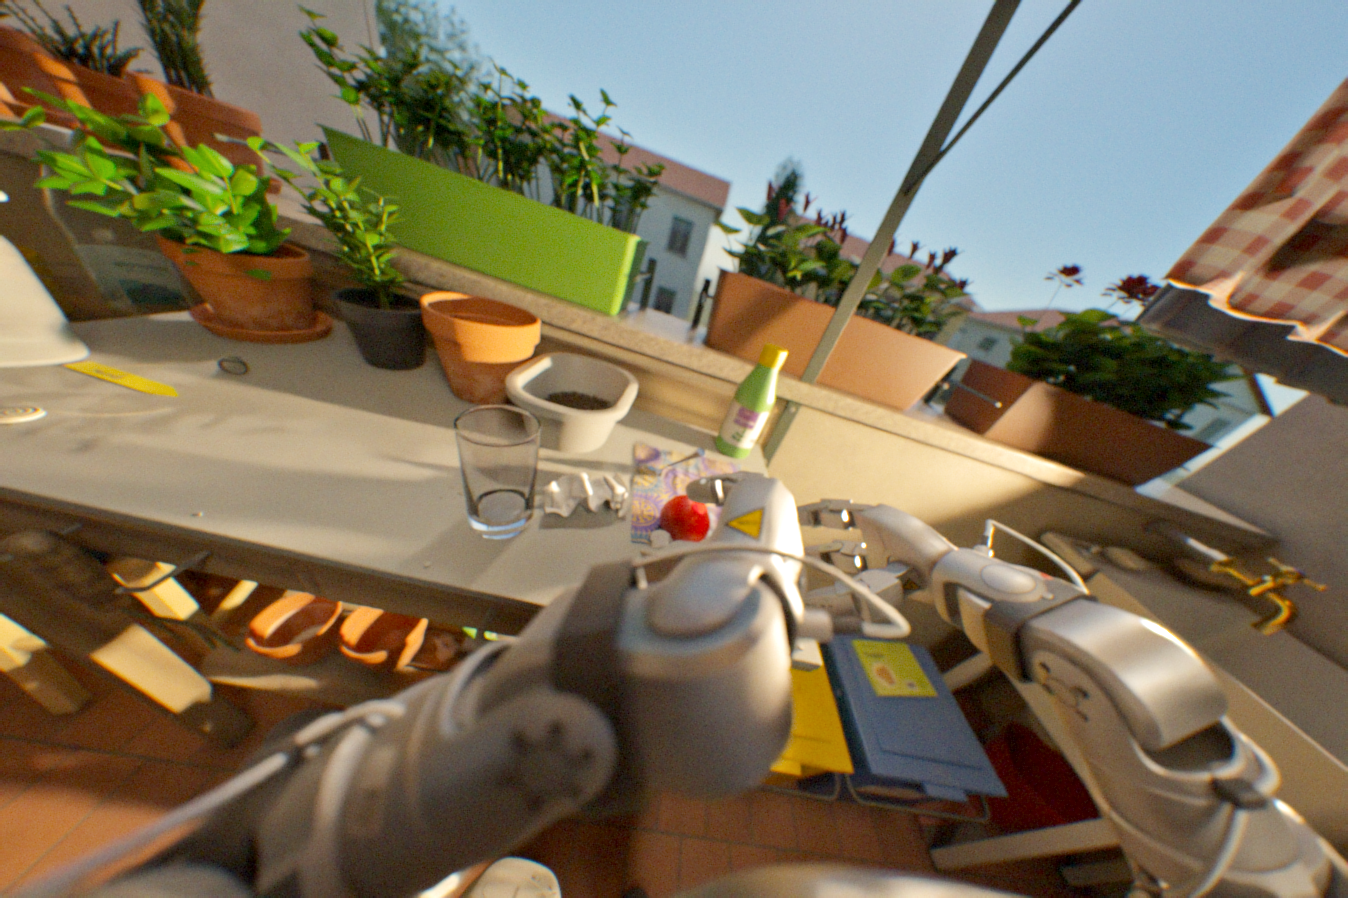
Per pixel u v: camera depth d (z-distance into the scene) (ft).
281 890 0.276
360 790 0.306
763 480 0.653
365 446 1.202
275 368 1.408
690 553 0.419
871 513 0.997
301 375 1.421
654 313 2.490
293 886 0.275
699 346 2.031
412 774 0.298
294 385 1.356
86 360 1.146
